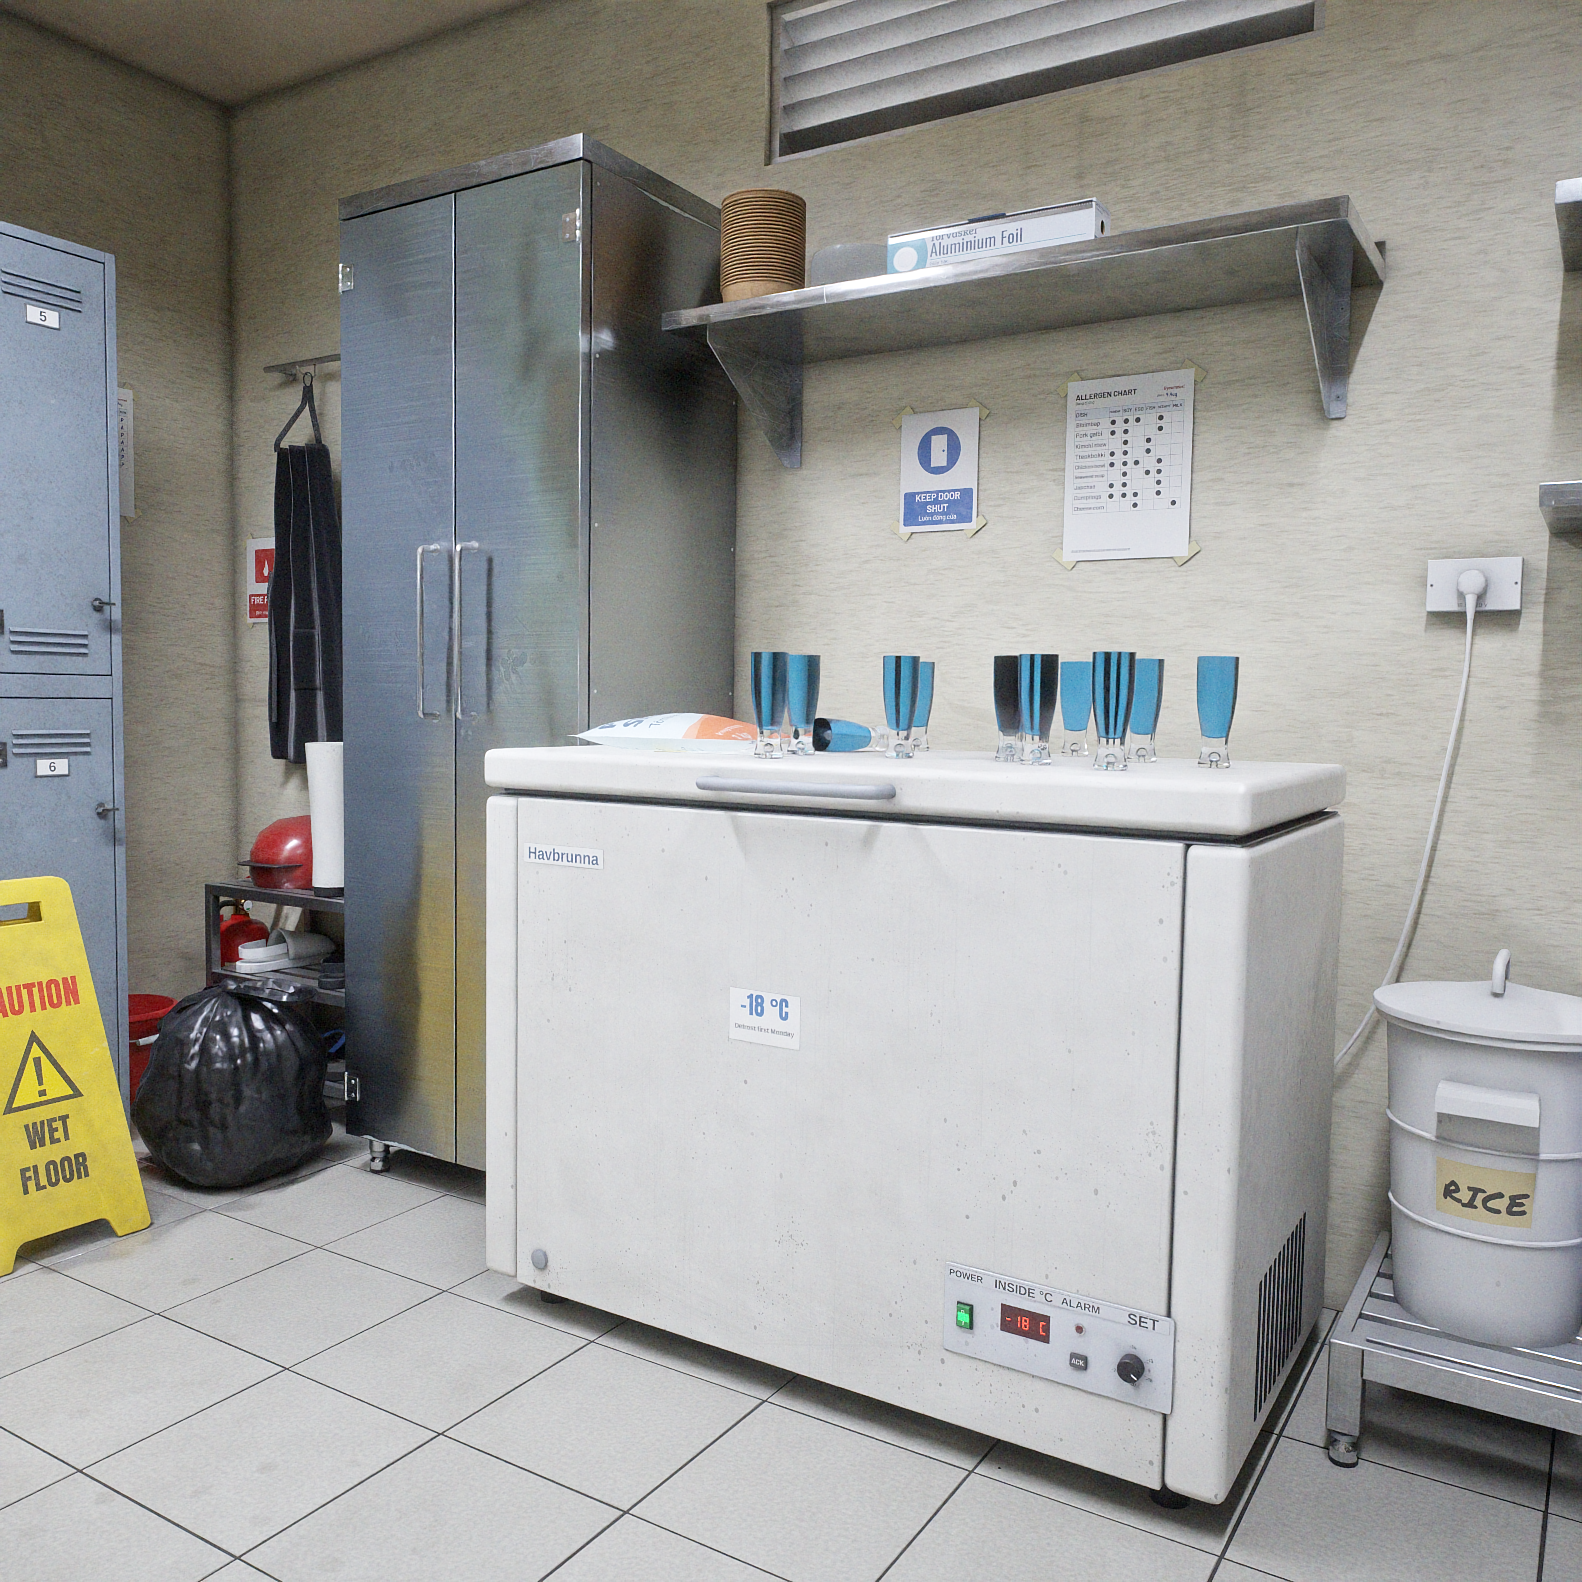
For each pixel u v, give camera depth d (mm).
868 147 2450
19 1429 1721
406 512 2465
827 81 2546
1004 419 2337
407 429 2452
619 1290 1947
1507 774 1955
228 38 3031
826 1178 1751
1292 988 1681
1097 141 2227
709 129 2630
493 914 2043
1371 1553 1510
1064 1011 1566
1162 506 2197
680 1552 1493
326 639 3165
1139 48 2216
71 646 2645
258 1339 1969
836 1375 1758
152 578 3279
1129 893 1518
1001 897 1601
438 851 2464
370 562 2522
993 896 1607
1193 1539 1530
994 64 2365
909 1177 1686
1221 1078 1474
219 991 2626
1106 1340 1556
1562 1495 1627
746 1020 1805
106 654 2707
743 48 2580
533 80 2860
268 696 3290
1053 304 2137
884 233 2441
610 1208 1949
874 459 2475
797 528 2569
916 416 2422
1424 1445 1732
